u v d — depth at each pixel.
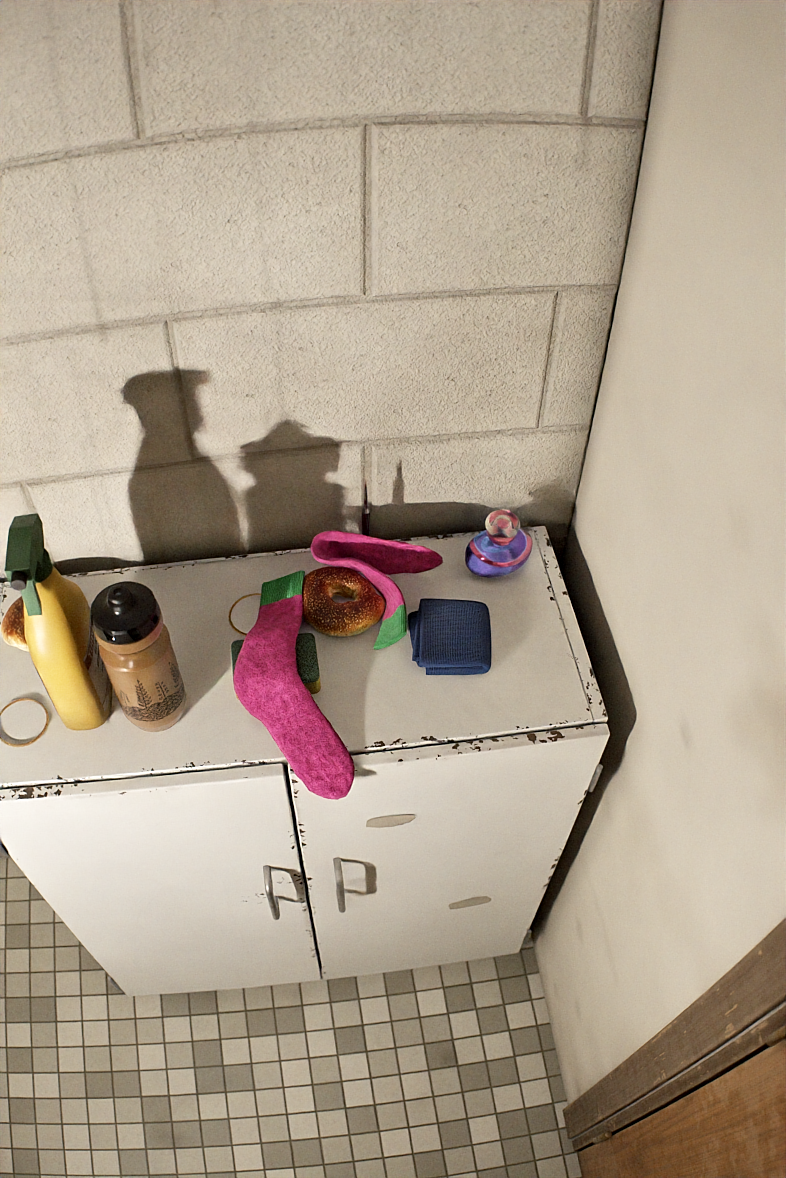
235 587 1.173
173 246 0.859
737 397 0.744
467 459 1.147
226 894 1.266
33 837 1.065
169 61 0.703
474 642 1.102
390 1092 1.572
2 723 1.046
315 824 1.123
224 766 1.025
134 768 1.016
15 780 1.001
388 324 0.973
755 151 0.627
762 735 0.769
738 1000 0.808
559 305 0.984
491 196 0.864
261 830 1.118
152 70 0.707
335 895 1.317
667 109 0.758
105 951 1.404
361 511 1.192
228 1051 1.614
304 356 0.991
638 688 1.071
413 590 1.173
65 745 1.031
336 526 1.207
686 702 0.933
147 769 1.015
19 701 1.065
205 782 1.011
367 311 0.956
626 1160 1.192
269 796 1.052
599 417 1.096
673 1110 1.004
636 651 1.066
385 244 0.894
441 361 1.022
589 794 1.305
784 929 0.715
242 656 1.059
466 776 1.080
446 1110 1.551
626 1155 1.192
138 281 0.884
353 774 1.019
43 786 1.002
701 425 0.823
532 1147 1.504
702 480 0.838
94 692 1.001
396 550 1.145
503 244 0.910
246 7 0.674
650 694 1.034
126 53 0.689
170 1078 1.575
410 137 0.802
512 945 1.635
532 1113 1.545
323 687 1.085
